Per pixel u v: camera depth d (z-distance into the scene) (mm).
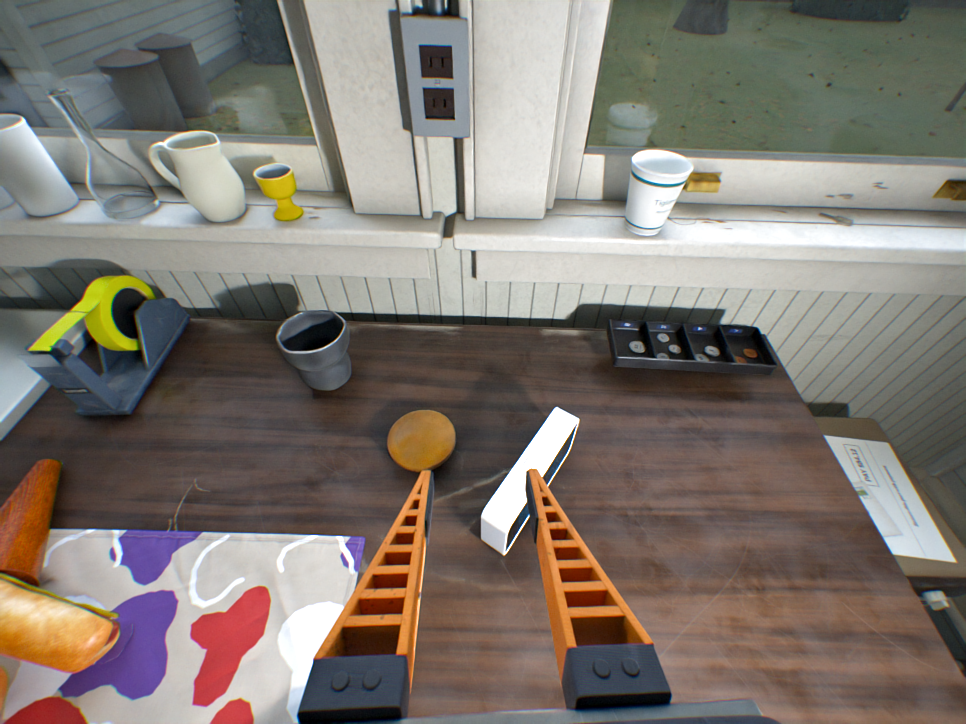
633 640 123
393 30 456
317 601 443
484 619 437
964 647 1061
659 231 607
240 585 451
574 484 539
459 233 592
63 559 464
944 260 606
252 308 787
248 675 400
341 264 689
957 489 1125
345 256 677
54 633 367
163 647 413
